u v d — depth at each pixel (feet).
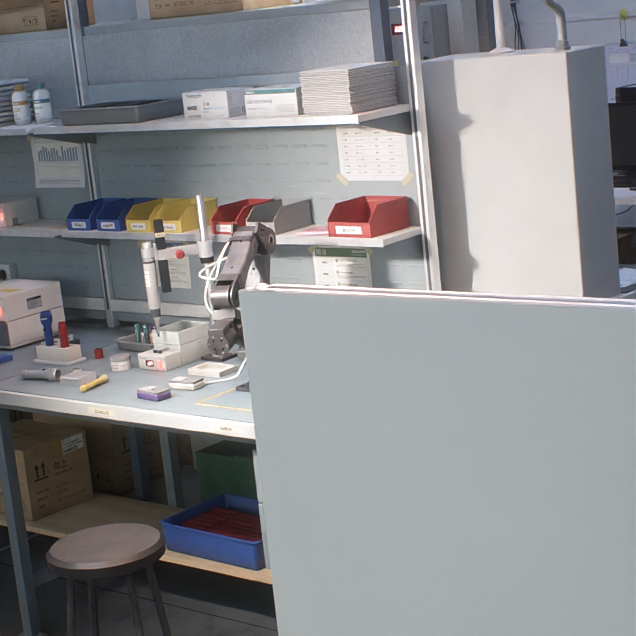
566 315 4.379
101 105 15.681
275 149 15.008
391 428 4.864
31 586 15.449
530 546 4.634
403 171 14.071
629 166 24.436
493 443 4.634
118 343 15.848
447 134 14.105
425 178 13.869
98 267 17.041
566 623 4.615
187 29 15.844
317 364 4.995
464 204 14.155
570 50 13.253
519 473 4.599
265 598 15.862
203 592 16.205
